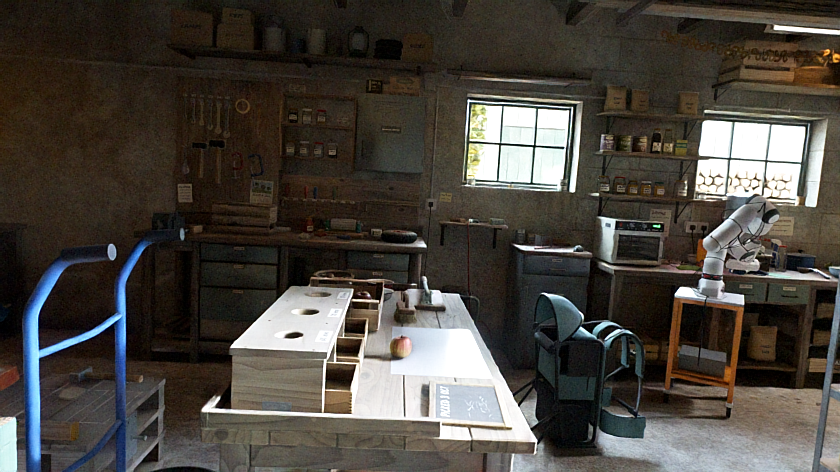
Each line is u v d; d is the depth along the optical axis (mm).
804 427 3253
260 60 4115
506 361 4142
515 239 4260
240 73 4099
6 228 3890
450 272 4346
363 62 3958
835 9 2696
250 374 1132
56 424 1693
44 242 4191
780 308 4241
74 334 4160
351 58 3889
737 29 4237
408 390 1349
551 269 3830
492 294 4378
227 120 4101
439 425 1108
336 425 1099
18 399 1970
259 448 1139
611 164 4307
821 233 4437
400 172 4246
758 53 3746
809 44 4272
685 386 3833
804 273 4090
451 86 4168
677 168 4332
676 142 4184
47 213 4169
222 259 3611
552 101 4331
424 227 4299
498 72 4027
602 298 4419
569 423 2812
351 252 3642
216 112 4109
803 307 3872
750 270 3906
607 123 4265
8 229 3910
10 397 1984
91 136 4123
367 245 3614
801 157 4522
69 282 4231
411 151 3999
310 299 1599
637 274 3731
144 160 4157
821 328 4360
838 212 4425
